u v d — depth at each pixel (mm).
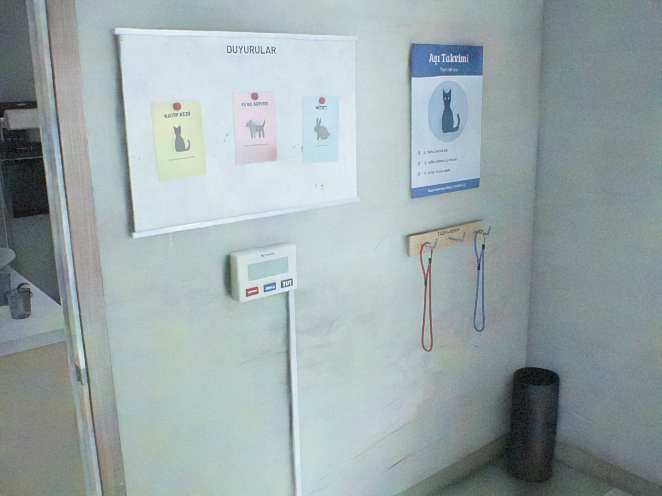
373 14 2214
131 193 1768
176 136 1814
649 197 2580
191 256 1936
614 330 2792
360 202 2323
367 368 2491
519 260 3004
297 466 2314
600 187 2736
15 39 3718
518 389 2900
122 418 1883
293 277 2112
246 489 2219
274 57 1970
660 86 2474
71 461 2748
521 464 2952
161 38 1739
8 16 3673
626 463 2846
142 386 1907
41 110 1647
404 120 2390
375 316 2470
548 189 2932
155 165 1791
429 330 2683
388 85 2312
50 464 2692
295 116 2056
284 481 2322
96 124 1694
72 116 1640
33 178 3856
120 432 1886
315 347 2306
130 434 1908
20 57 3752
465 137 2599
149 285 1867
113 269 1791
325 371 2356
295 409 2262
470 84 2565
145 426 1935
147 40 1716
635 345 2728
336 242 2284
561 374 3037
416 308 2609
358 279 2381
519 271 3019
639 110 2553
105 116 1705
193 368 2006
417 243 2506
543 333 3079
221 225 1983
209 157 1891
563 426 3074
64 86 1615
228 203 1957
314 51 2058
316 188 2157
